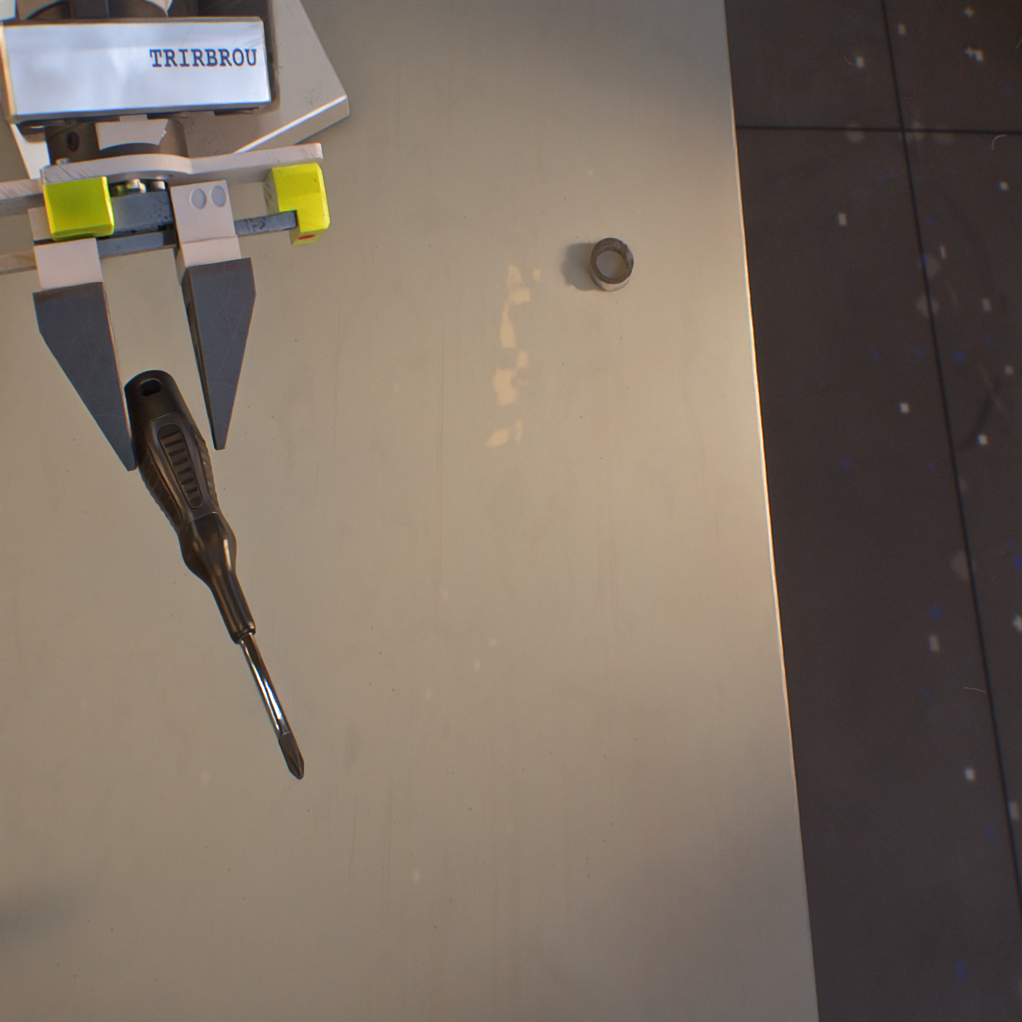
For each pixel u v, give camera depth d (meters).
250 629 0.380
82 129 0.379
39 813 0.570
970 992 1.295
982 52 1.768
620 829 0.578
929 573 1.468
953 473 1.518
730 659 0.611
